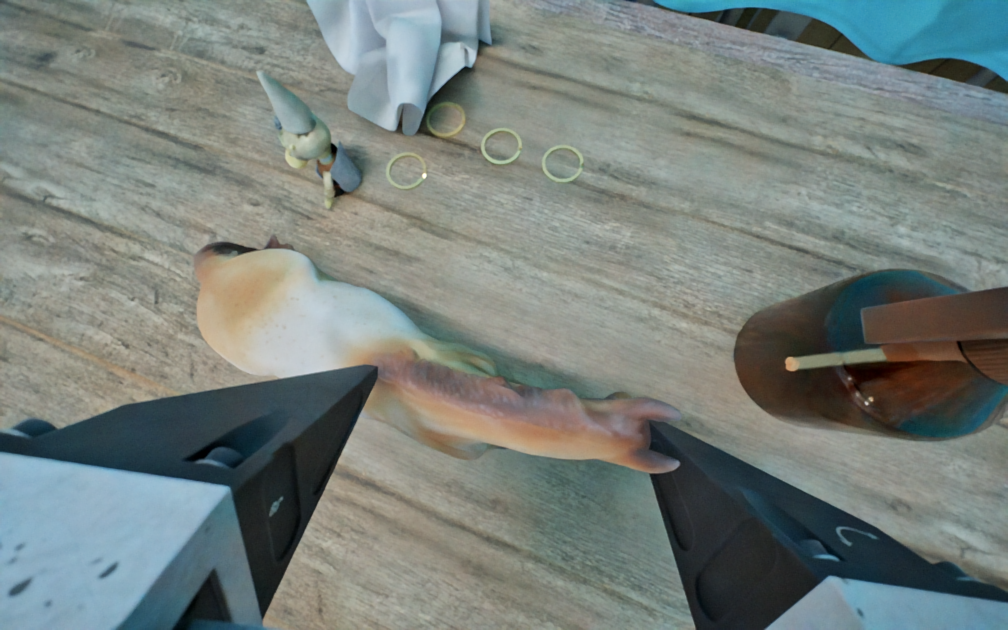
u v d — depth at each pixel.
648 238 0.255
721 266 0.248
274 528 0.064
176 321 0.260
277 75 0.301
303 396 0.081
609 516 0.220
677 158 0.267
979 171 0.253
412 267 0.260
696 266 0.249
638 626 0.207
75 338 0.262
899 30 0.257
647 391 0.234
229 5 0.319
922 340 0.109
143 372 0.254
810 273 0.244
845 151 0.261
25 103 0.308
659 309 0.244
